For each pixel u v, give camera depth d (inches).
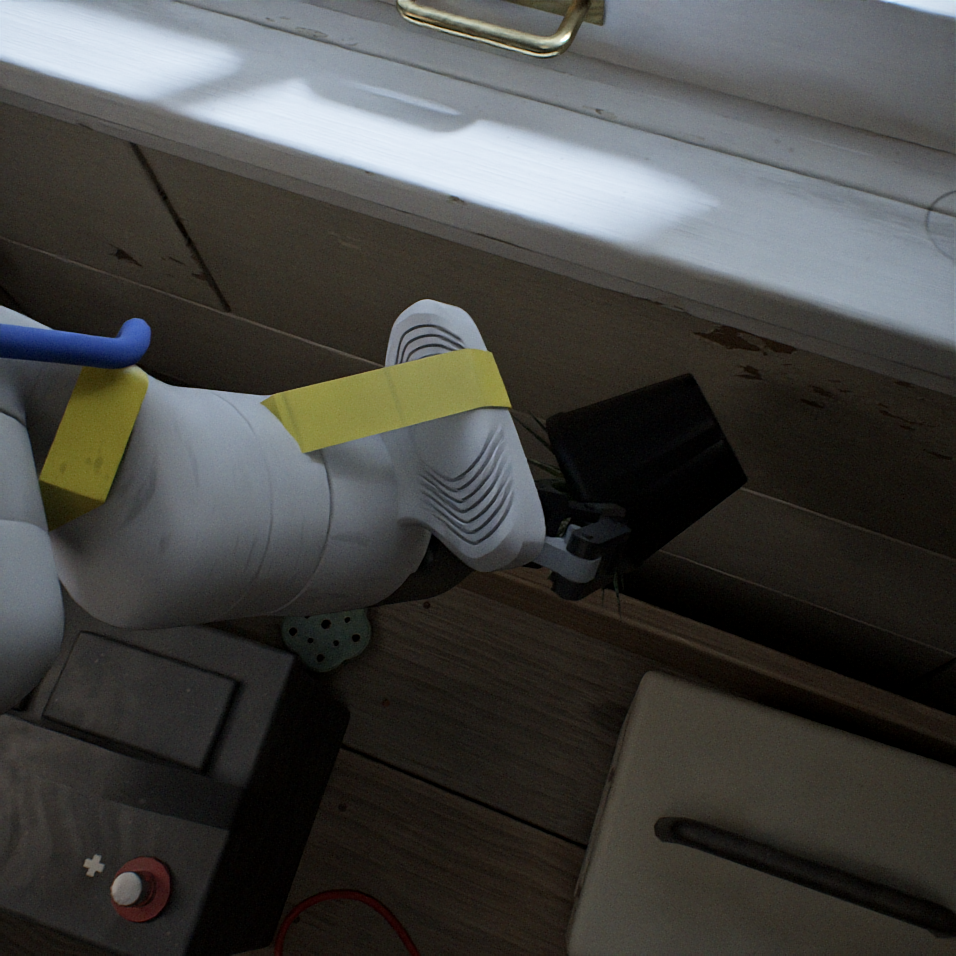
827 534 28.85
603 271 17.28
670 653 29.06
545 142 17.27
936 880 22.80
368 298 26.53
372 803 29.89
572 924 23.25
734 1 15.98
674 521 20.50
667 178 16.86
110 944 21.63
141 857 22.05
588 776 29.72
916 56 15.61
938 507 24.82
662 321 22.04
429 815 29.67
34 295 36.77
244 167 22.25
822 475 25.66
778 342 21.05
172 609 11.39
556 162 17.12
